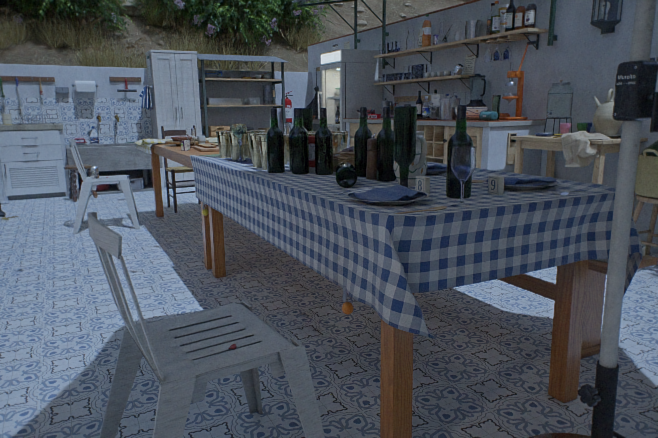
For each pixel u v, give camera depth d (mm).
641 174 3389
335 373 2117
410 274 1400
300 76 8301
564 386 1876
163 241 4285
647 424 1774
